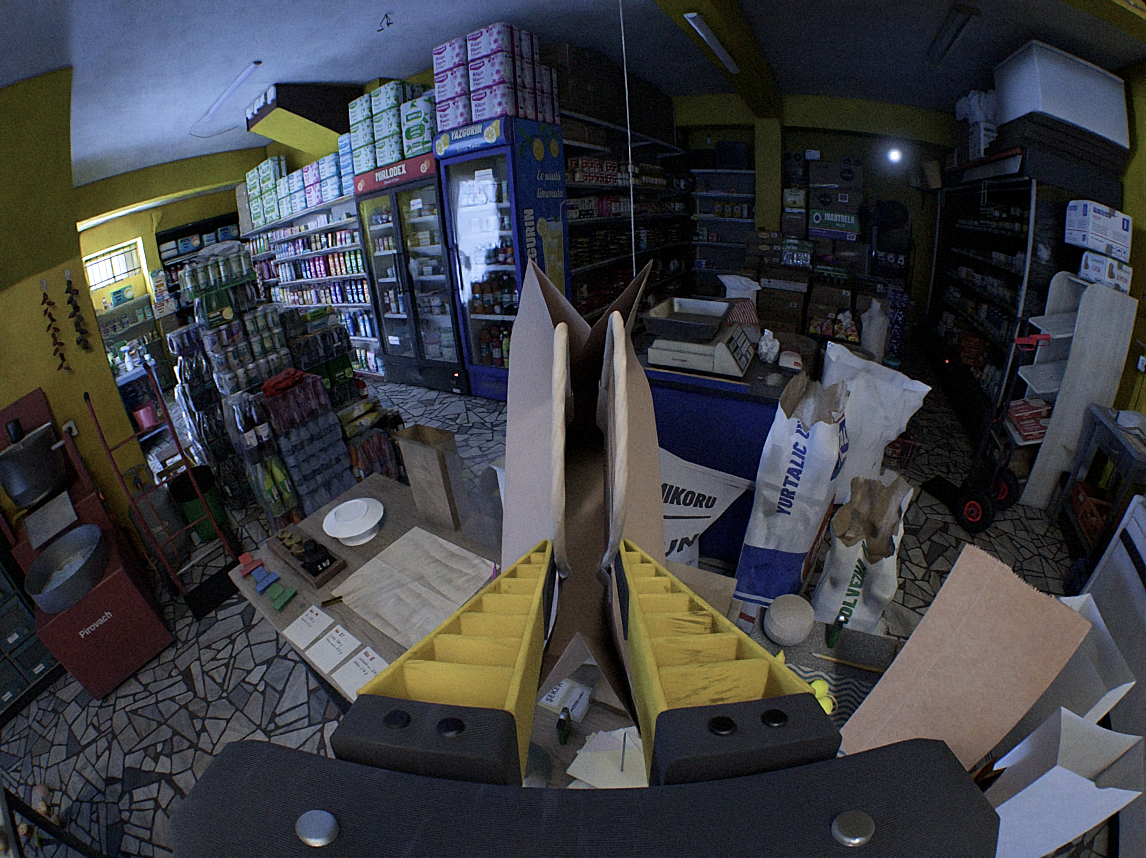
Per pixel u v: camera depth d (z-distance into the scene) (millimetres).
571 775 500
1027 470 1892
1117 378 1276
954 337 3562
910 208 4512
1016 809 191
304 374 2087
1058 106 1028
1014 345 2004
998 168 1867
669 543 1385
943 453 2515
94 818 606
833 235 4270
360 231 3523
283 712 1286
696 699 79
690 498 1439
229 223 5476
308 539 924
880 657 588
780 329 3857
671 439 1806
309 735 1219
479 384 3650
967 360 3082
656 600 115
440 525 992
